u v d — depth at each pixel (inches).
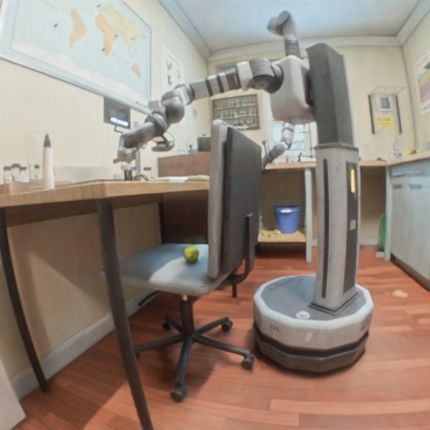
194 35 90.69
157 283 28.13
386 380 26.61
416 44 70.76
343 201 30.43
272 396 28.19
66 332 35.85
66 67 35.43
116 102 37.51
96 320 43.27
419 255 53.05
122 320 19.43
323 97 30.04
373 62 88.69
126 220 54.74
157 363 36.57
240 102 108.60
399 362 29.36
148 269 30.76
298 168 88.13
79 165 40.98
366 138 94.94
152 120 22.67
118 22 47.19
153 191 22.63
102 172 47.05
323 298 32.95
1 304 25.52
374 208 97.41
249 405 27.01
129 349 19.81
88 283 42.32
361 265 75.54
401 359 29.86
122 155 21.77
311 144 102.72
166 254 38.75
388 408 21.91
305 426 22.41
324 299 32.82
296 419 23.70
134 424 23.86
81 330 39.21
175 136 79.47
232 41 98.46
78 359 36.00
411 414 19.92
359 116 94.59
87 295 41.76
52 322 33.42
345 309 32.27
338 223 30.65
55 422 22.20
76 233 40.27
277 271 78.94
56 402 25.59
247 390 29.85
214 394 29.47
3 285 26.21
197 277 28.09
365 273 68.15
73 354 35.94
